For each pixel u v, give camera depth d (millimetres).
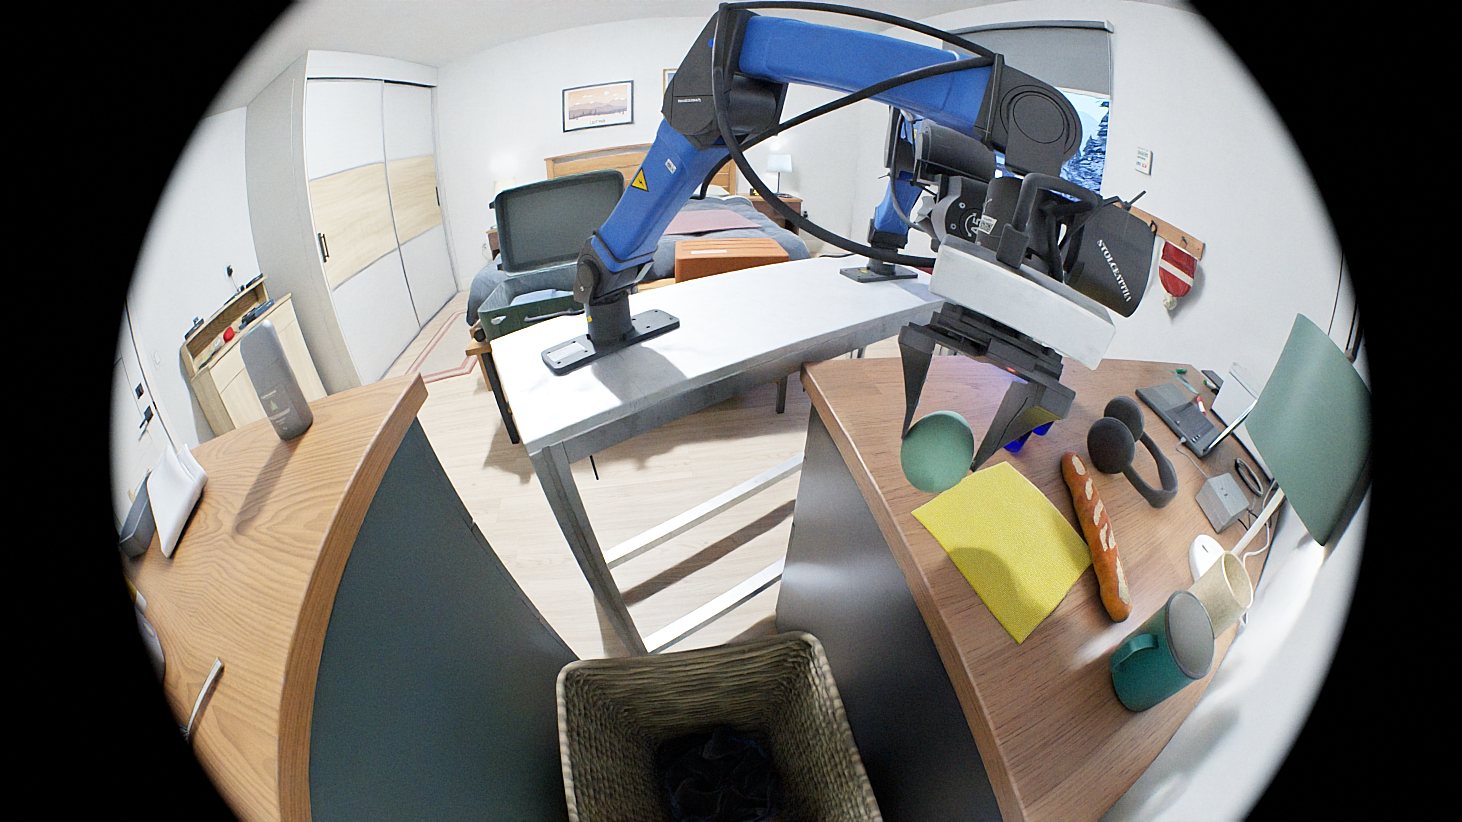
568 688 454
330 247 1276
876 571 428
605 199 1412
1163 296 910
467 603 359
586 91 2354
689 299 676
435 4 684
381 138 1414
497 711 342
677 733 719
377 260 1806
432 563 309
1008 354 187
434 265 2690
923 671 326
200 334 530
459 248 2972
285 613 109
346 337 1588
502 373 497
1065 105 114
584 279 455
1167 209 748
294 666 94
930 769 290
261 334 160
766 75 220
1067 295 130
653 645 838
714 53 180
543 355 510
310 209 978
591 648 943
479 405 1755
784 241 1725
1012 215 183
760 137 265
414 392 297
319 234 1138
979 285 148
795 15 1968
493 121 2284
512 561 1127
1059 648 244
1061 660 235
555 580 1093
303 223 998
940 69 143
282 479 186
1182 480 389
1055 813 132
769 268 823
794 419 1697
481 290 1519
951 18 1317
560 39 1924
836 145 3097
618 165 2878
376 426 242
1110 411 457
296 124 568
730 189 3220
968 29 1225
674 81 237
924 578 315
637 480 1418
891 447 441
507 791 279
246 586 106
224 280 652
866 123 2859
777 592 1103
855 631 494
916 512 367
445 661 281
